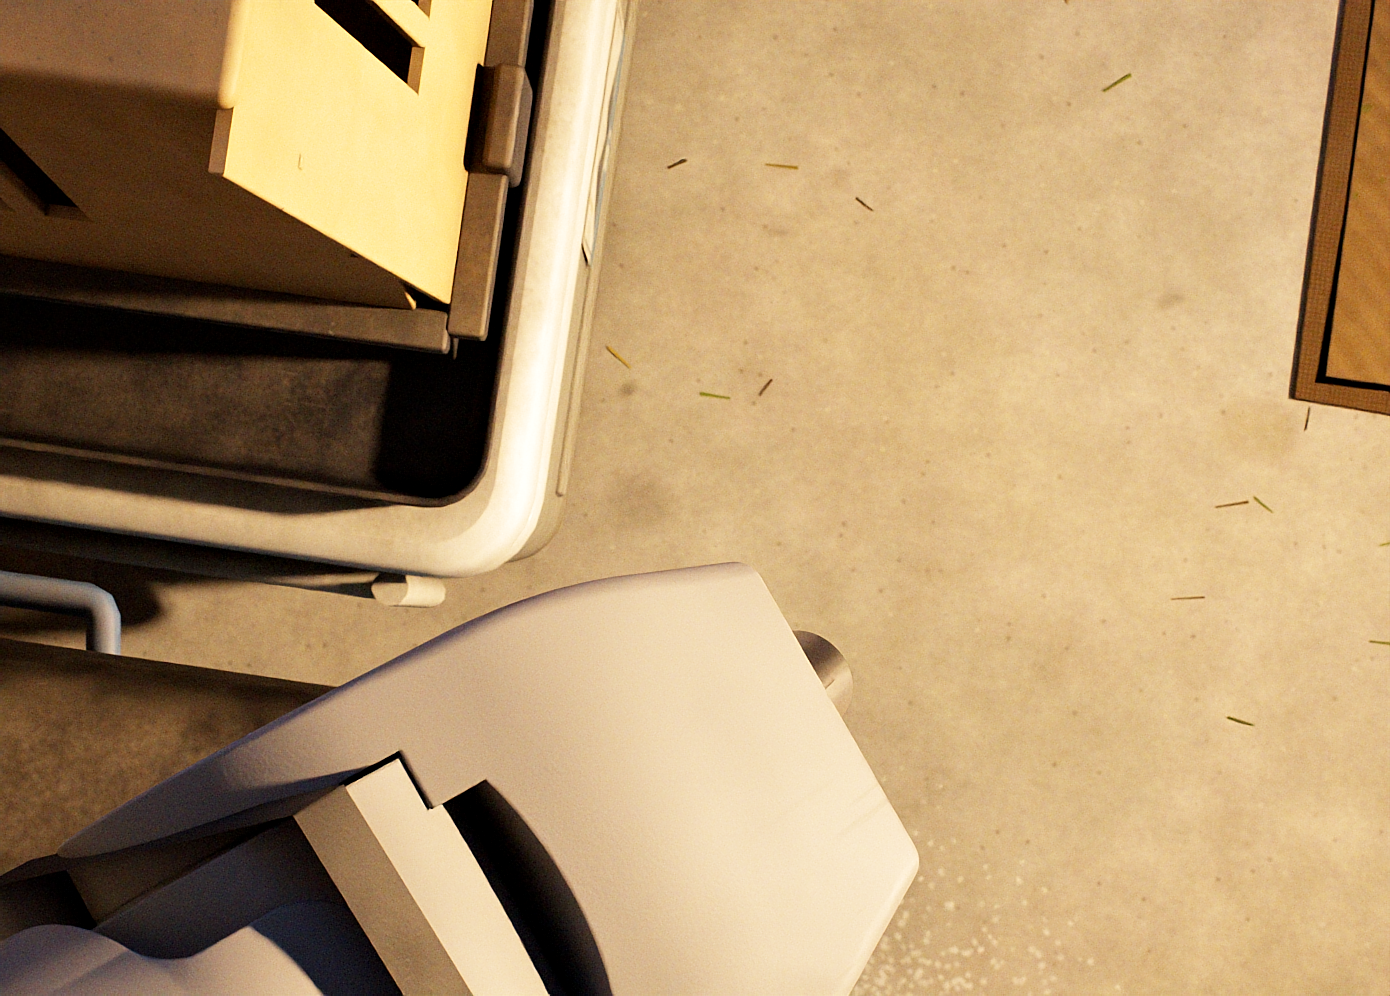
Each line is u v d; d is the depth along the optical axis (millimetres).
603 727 300
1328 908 1277
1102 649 1285
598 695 302
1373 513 1287
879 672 1286
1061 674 1285
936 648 1286
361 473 869
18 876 282
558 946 300
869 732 1284
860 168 1300
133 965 251
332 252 620
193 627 1292
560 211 884
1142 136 1299
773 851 310
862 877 323
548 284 882
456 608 1290
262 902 264
